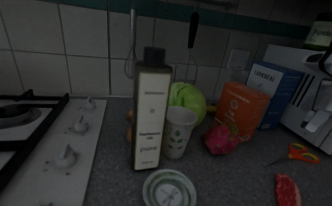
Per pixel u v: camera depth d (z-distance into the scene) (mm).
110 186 303
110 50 572
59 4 484
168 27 577
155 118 286
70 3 489
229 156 418
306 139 509
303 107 430
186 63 654
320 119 343
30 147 334
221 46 652
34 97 526
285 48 580
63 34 522
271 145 485
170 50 616
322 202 330
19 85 562
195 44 626
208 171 365
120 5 517
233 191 326
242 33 645
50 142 376
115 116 522
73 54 553
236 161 405
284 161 427
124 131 458
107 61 587
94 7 505
